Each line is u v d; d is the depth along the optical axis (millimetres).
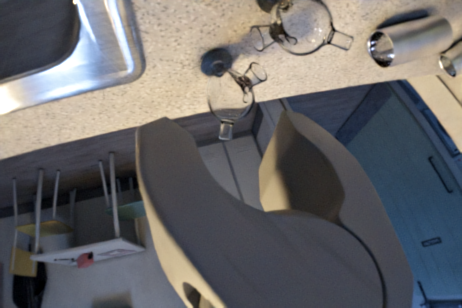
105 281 1803
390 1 209
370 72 317
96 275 1819
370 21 229
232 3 177
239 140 2079
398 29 220
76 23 171
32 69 166
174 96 251
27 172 1660
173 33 185
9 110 183
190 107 274
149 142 96
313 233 71
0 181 1626
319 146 106
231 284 57
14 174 1620
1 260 1744
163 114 270
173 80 231
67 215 2058
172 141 97
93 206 2129
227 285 57
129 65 195
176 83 235
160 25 175
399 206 2064
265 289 57
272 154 151
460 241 1435
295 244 68
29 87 175
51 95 190
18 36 185
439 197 1611
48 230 1689
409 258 1993
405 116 1821
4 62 169
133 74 204
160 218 68
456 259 1470
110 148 1762
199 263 60
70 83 189
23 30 189
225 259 61
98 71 190
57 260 1512
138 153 92
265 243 67
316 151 106
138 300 1756
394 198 2115
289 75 276
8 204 1976
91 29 156
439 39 217
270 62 248
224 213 72
